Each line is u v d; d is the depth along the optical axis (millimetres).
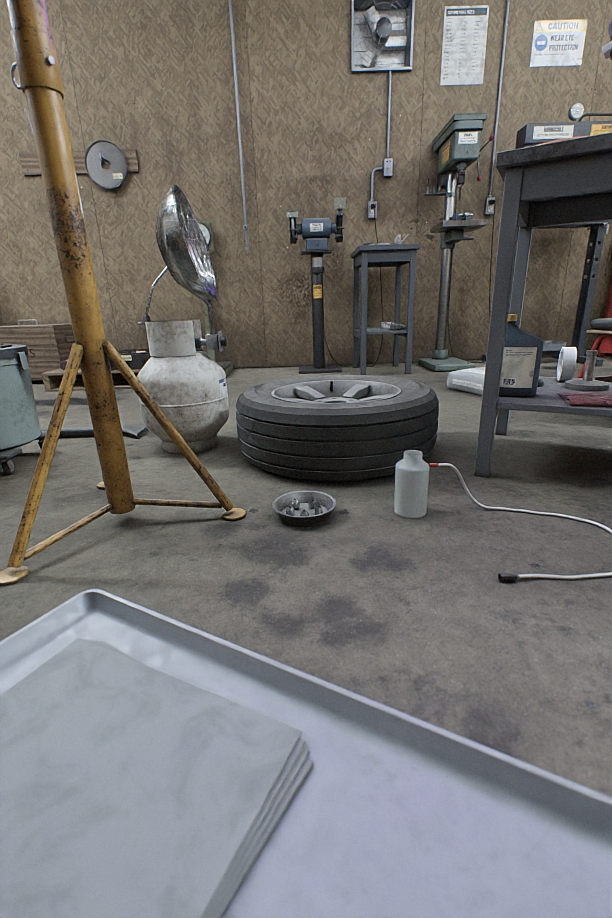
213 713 535
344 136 3190
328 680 601
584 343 3375
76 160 3190
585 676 594
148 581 836
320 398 1549
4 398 1370
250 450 1347
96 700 559
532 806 442
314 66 3050
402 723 509
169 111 3120
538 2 2958
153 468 1436
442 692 577
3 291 3493
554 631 676
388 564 864
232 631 699
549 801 438
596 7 2972
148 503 1064
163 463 1480
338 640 673
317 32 2988
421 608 736
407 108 3141
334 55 3032
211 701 552
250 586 810
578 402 1118
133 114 3121
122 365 951
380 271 3310
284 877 394
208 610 750
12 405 1396
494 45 3030
